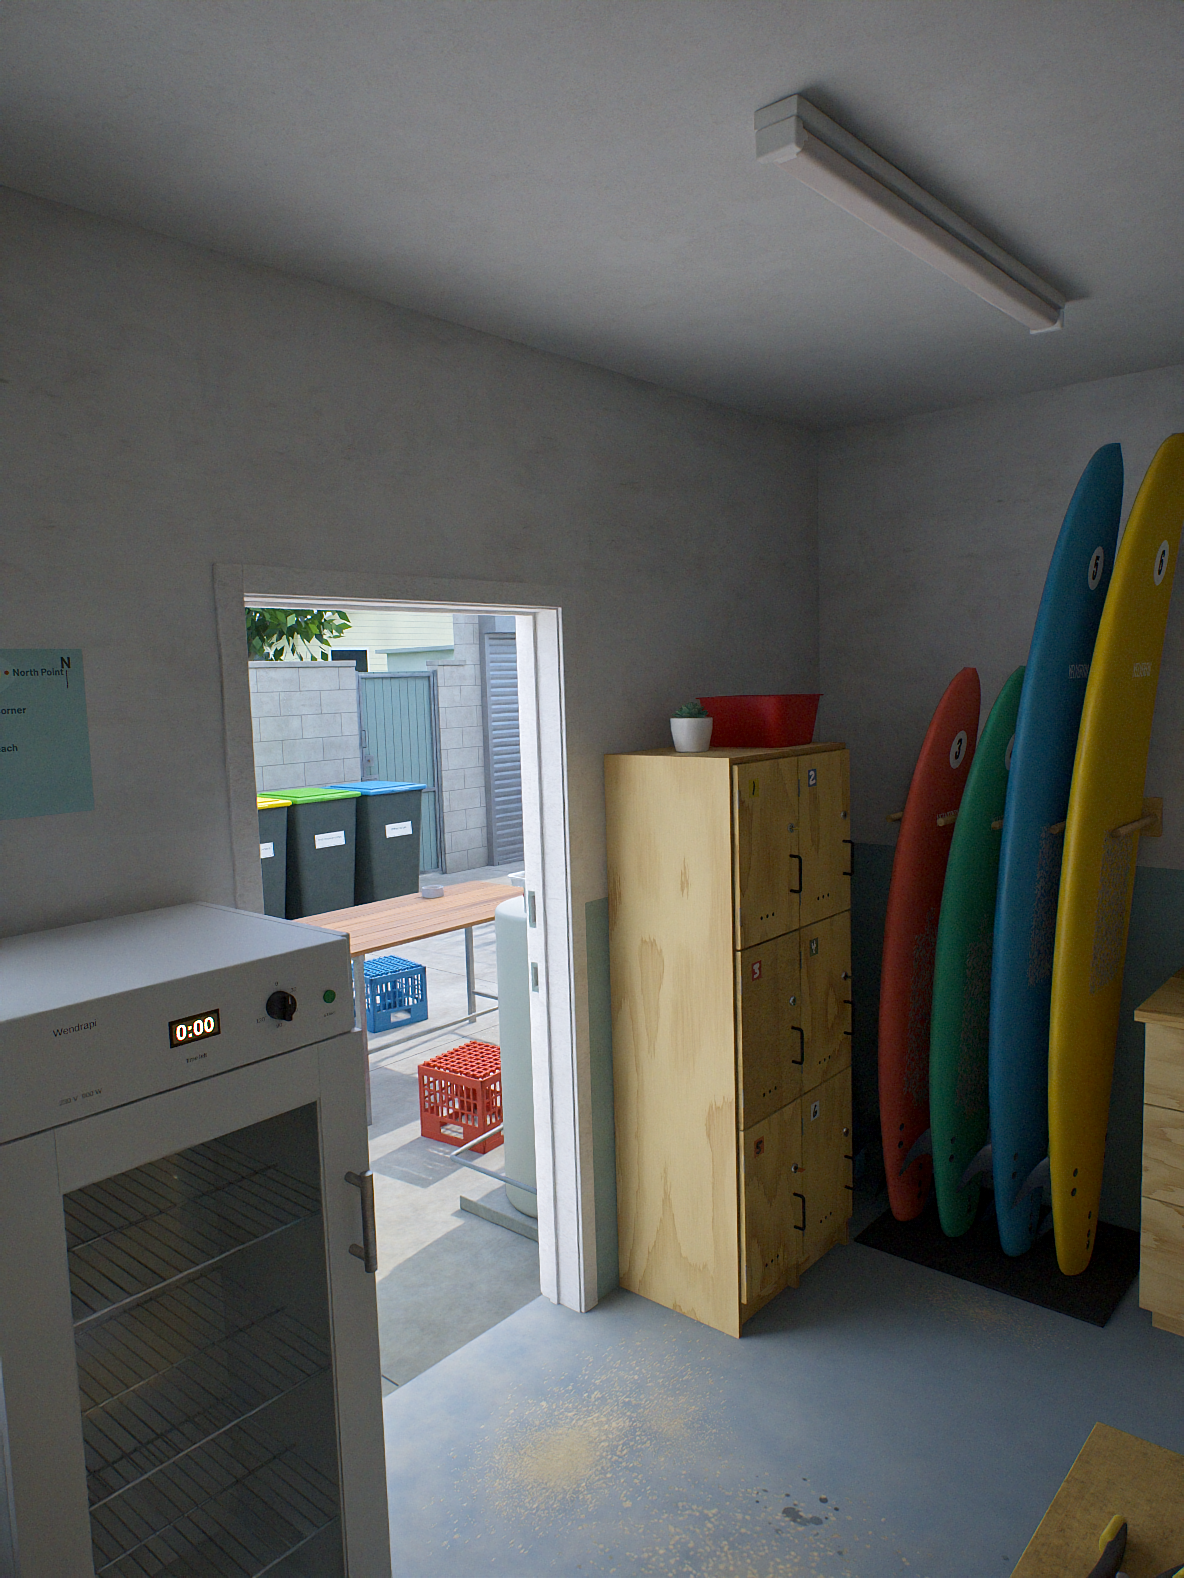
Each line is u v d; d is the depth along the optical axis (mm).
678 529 3327
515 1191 3636
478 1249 3505
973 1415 2659
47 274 1898
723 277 2363
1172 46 1526
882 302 2554
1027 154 1836
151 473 2056
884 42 1495
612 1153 3221
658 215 2035
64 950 1757
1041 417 3428
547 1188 3159
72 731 1964
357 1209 1832
